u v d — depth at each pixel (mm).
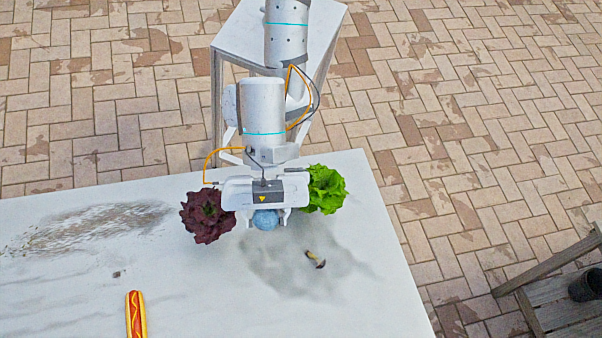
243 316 1165
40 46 2547
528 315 2015
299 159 1431
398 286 1273
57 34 2609
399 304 1247
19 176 2142
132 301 1107
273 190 950
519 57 3154
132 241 1216
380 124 2657
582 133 2888
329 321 1194
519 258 2356
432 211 2413
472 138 2712
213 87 1778
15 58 2478
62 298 1115
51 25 2640
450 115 2777
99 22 2705
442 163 2584
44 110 2344
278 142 989
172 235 1242
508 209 2499
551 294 2002
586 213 2572
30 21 2629
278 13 1028
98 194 1267
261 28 1669
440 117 2755
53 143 2258
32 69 2460
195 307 1157
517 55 3161
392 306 1241
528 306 2008
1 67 2434
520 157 2699
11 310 1080
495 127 2787
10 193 2093
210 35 2792
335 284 1246
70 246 1182
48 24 2636
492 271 2291
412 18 3179
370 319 1214
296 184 1037
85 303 1119
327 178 1241
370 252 1310
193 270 1203
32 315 1083
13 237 1168
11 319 1070
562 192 2623
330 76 2783
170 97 2511
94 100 2424
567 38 3364
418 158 2576
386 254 1315
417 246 2296
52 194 1245
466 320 2142
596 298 1887
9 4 2668
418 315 1240
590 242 1621
